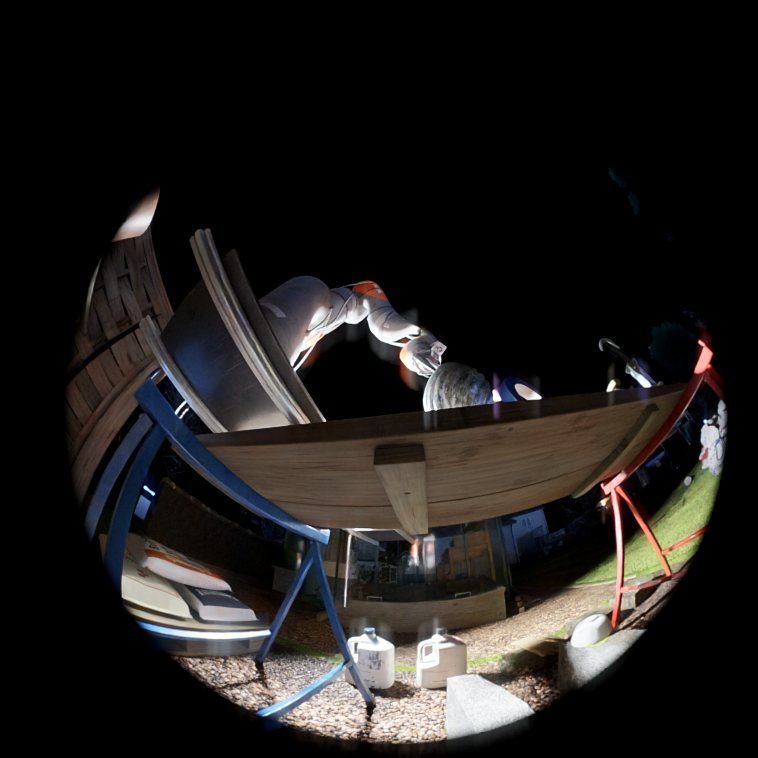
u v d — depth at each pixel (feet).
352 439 0.744
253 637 0.740
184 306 0.444
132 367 0.950
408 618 3.143
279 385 0.757
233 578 4.511
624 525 7.226
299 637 1.783
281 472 0.964
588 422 0.685
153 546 0.698
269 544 9.626
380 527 1.694
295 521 1.654
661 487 9.141
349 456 0.820
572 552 9.948
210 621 0.659
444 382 1.156
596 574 2.361
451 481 0.990
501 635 1.722
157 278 0.948
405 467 0.730
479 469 0.912
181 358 0.619
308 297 1.212
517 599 3.104
